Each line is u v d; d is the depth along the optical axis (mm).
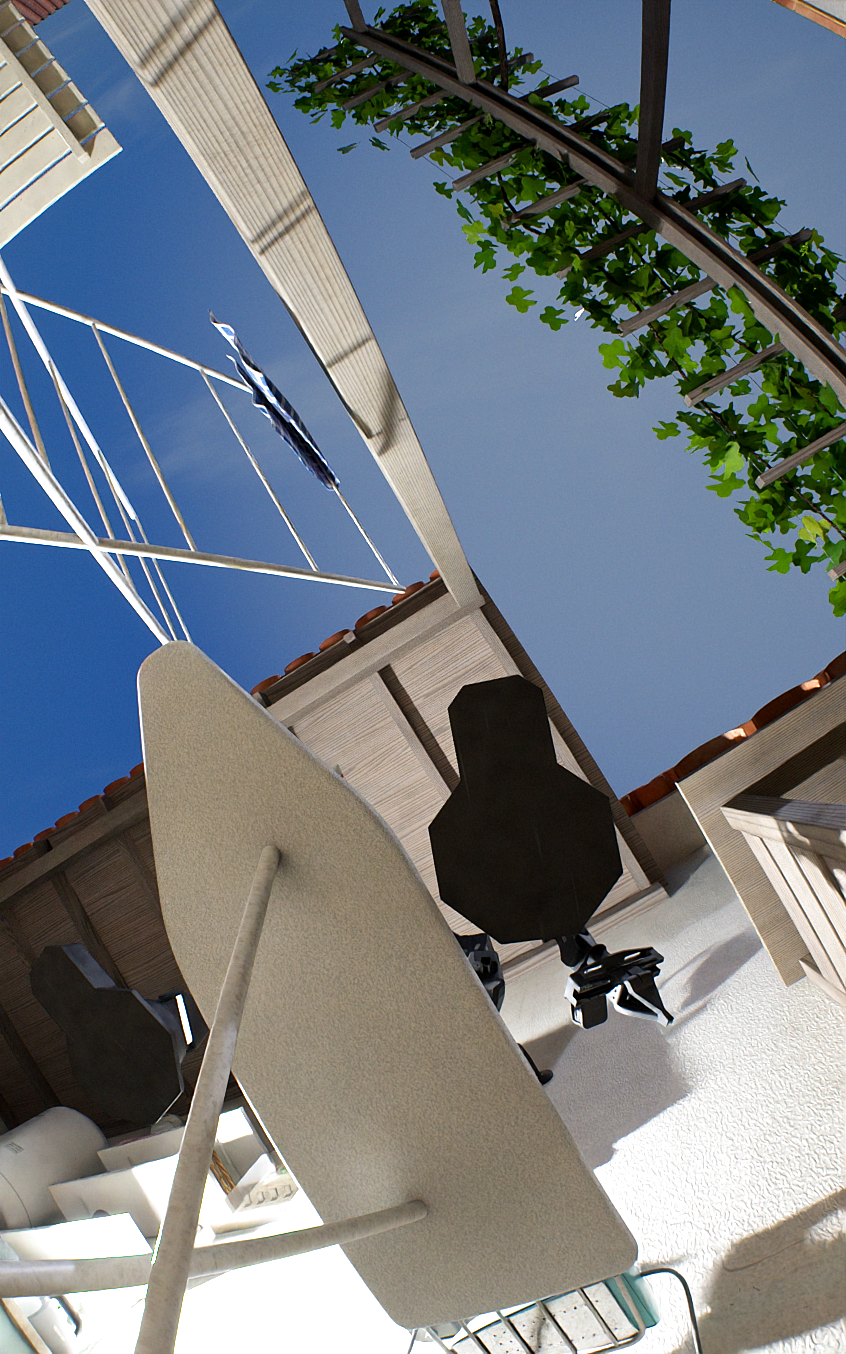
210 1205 1317
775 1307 431
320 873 648
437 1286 536
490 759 648
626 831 2479
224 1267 317
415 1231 555
